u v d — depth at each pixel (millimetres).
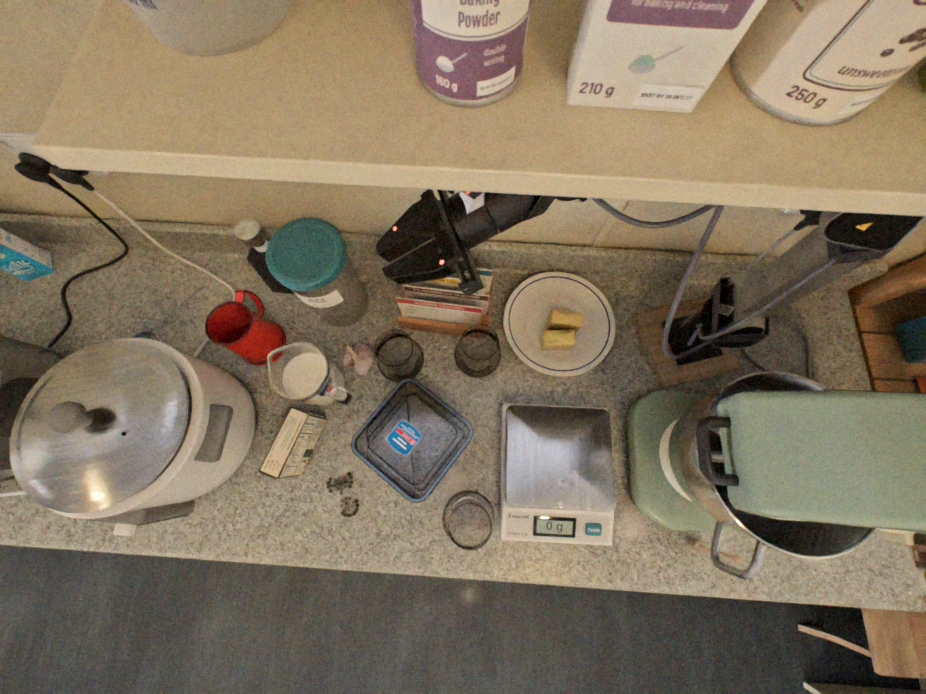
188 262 737
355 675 1308
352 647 1331
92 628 1347
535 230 657
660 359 681
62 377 486
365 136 217
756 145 216
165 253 761
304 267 540
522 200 349
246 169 222
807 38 190
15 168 536
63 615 1358
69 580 1390
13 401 533
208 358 698
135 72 231
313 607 1366
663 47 189
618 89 212
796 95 209
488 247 681
